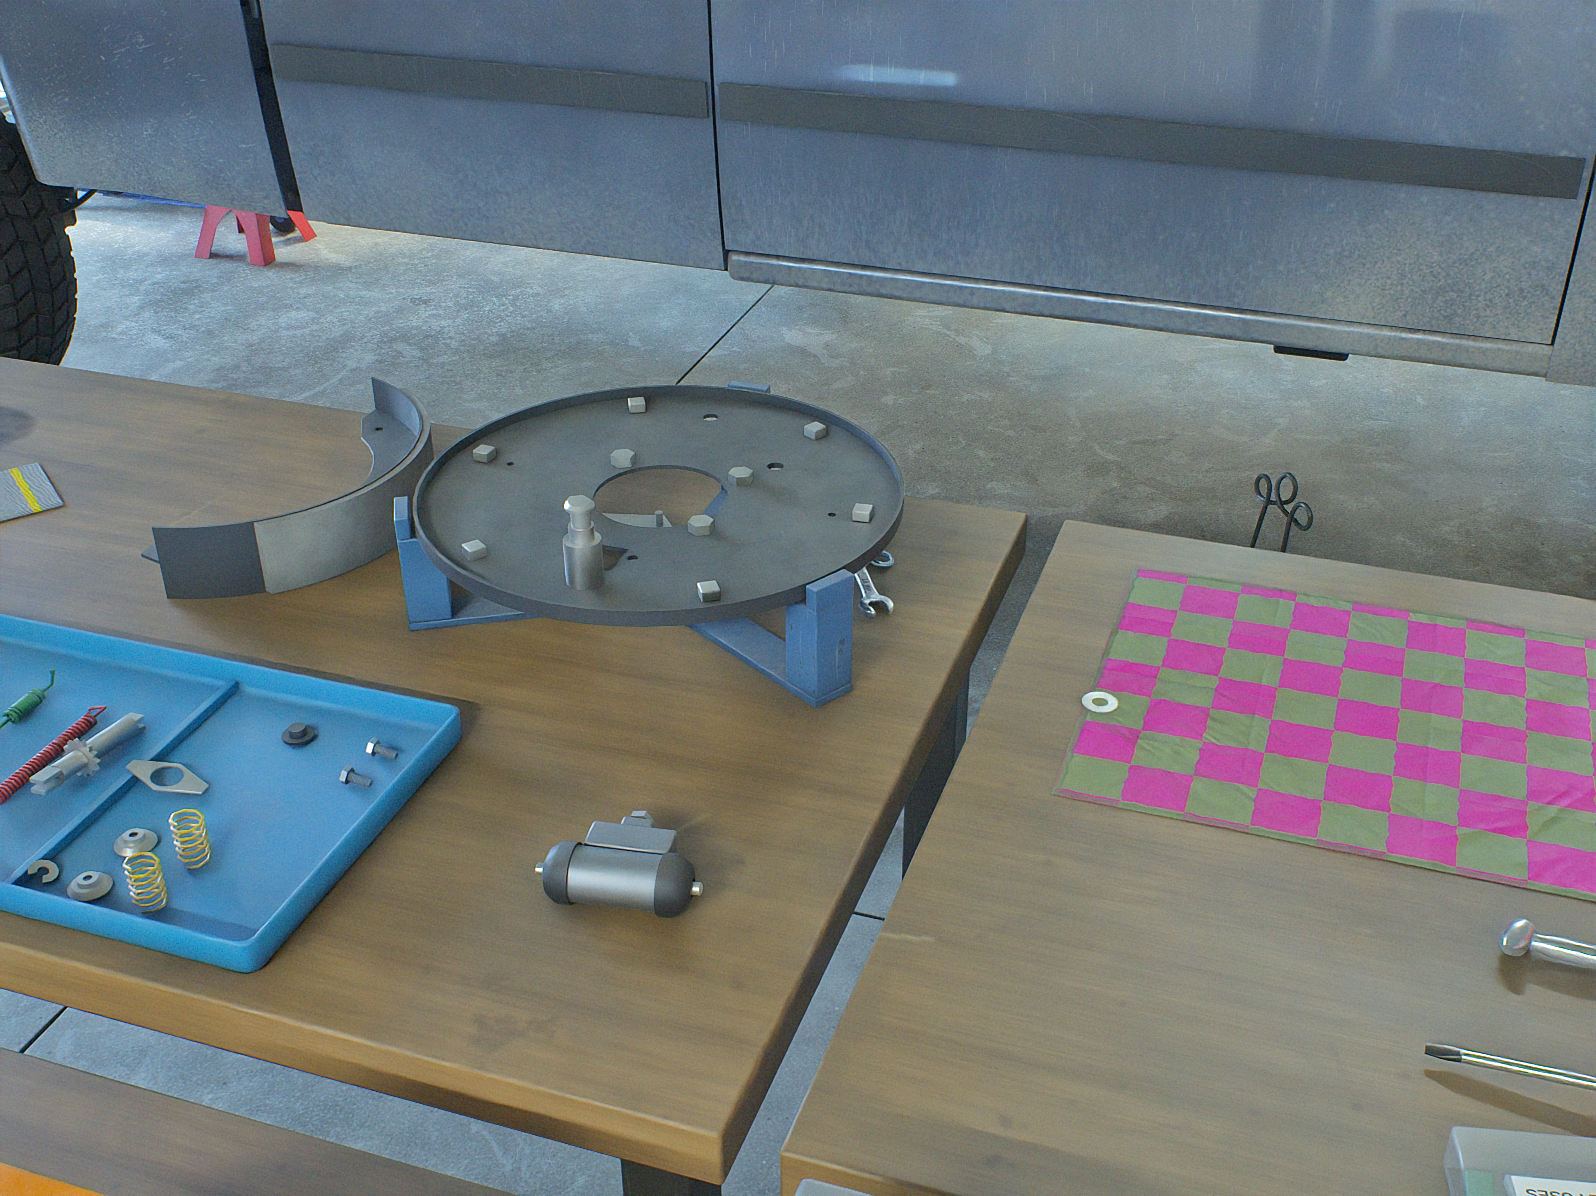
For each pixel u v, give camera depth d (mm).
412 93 2633
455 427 1489
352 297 4090
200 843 1011
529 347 3832
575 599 1095
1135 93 2283
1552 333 2283
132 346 3848
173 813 986
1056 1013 896
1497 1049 873
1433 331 2349
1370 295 2332
